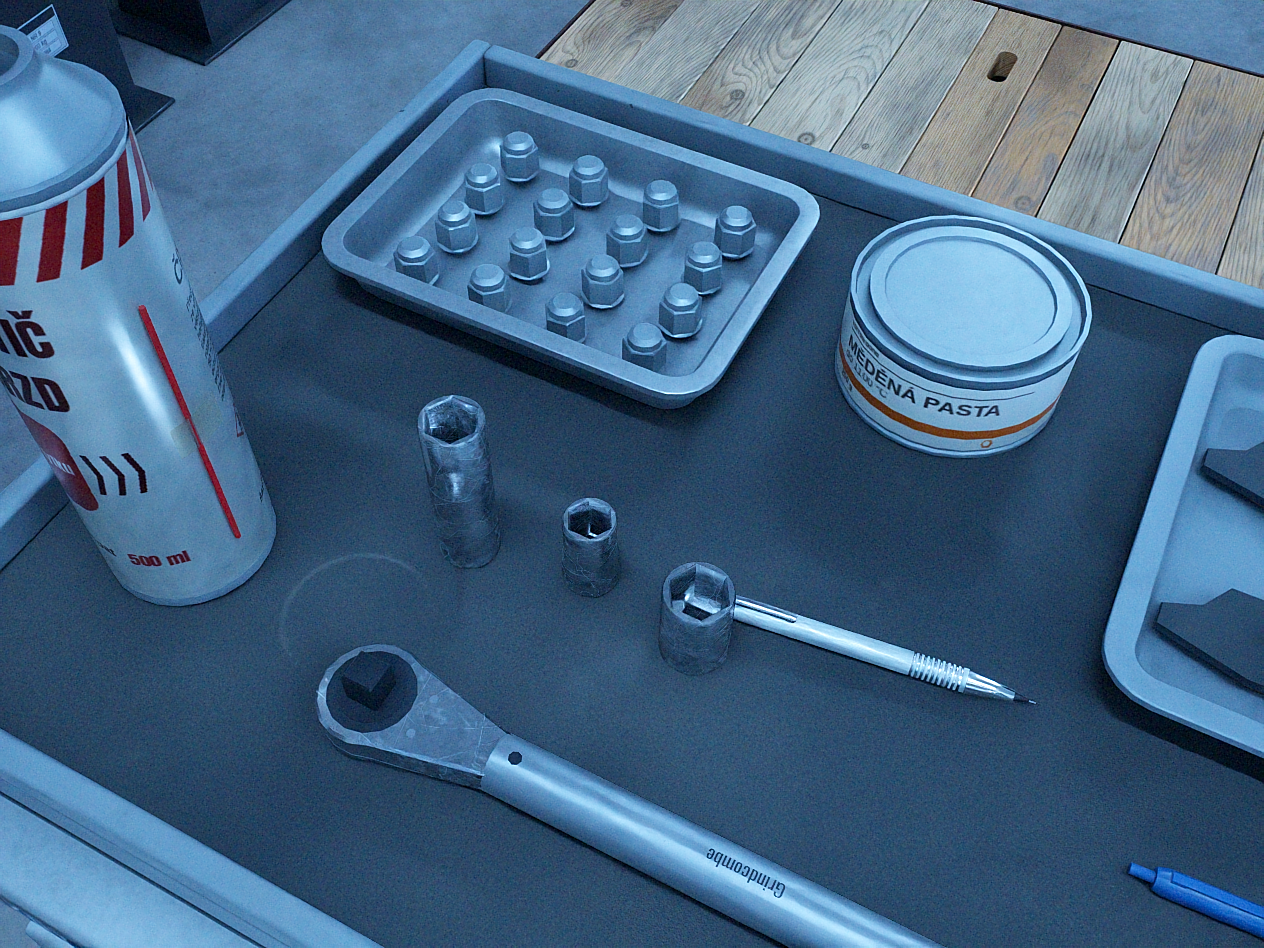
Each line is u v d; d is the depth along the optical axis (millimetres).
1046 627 477
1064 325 507
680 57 2213
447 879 416
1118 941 405
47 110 327
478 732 428
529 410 543
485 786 421
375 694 427
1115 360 564
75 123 332
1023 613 481
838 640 463
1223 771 441
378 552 496
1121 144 2068
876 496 515
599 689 459
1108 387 553
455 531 471
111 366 376
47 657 466
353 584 487
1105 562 496
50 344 363
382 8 2299
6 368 376
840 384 549
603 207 620
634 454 528
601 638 473
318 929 393
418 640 472
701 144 645
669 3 2320
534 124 631
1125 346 569
